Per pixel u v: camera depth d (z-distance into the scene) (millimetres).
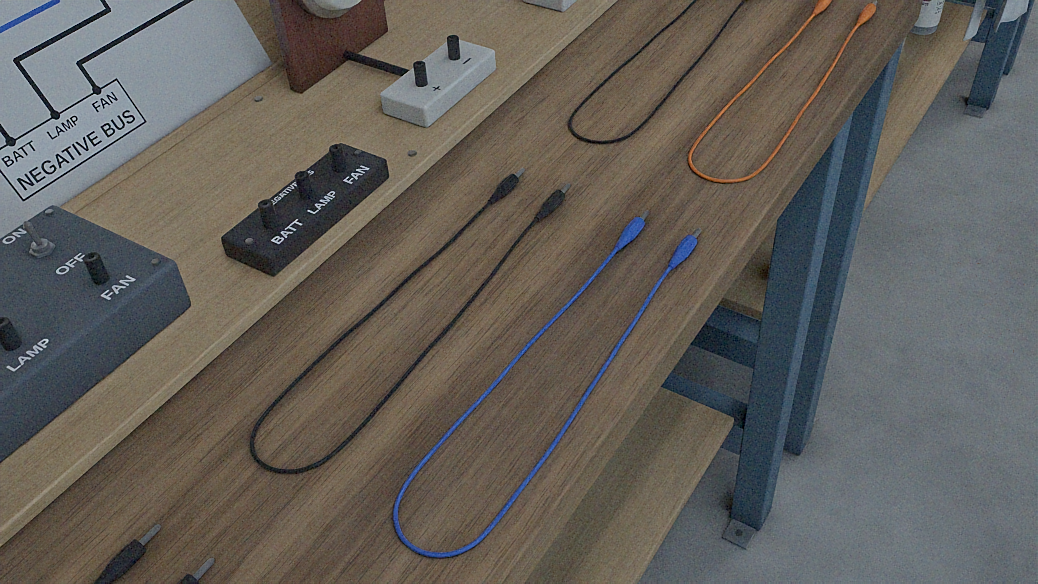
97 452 638
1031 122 2344
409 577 570
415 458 631
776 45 968
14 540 604
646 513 1345
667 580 1538
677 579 1539
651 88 925
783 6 1021
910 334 1882
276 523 602
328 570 577
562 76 948
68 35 827
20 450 638
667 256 756
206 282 744
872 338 1879
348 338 711
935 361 1830
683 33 994
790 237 1200
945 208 2139
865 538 1574
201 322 713
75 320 656
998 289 1956
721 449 1711
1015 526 1578
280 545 590
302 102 916
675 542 1585
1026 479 1639
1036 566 1527
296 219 760
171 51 890
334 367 691
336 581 571
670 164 839
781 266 1235
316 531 596
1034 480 1637
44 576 584
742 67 942
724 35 986
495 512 599
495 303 729
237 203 812
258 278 744
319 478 624
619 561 1295
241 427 657
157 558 589
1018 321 1892
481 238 783
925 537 1571
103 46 847
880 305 1940
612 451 660
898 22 986
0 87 788
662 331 700
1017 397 1762
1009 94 2431
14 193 792
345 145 828
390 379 680
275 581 573
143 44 872
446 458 630
